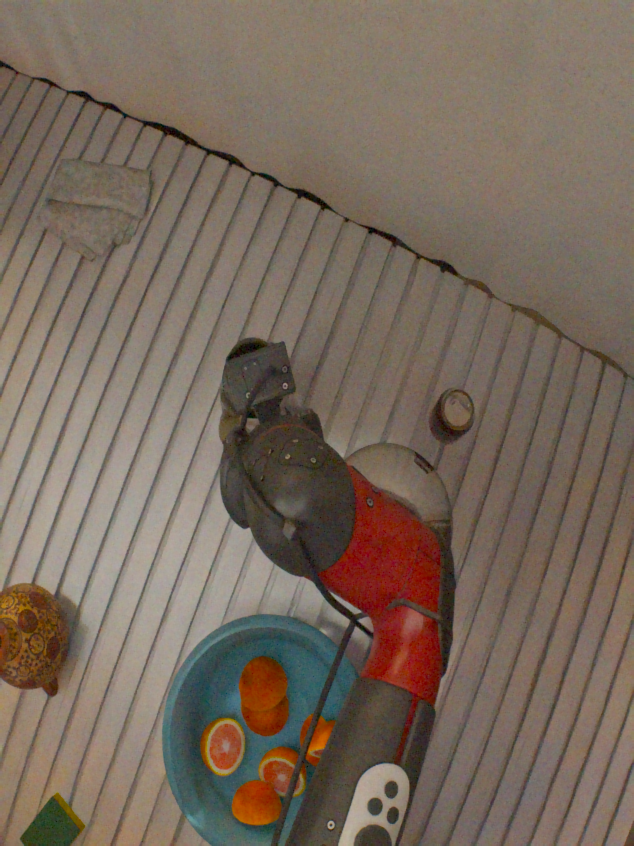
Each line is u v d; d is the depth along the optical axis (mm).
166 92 1135
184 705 997
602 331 1100
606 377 1175
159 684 1098
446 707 1093
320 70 887
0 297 1197
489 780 1074
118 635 1110
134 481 1148
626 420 1164
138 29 988
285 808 549
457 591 1122
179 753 979
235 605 1118
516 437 1159
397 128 924
